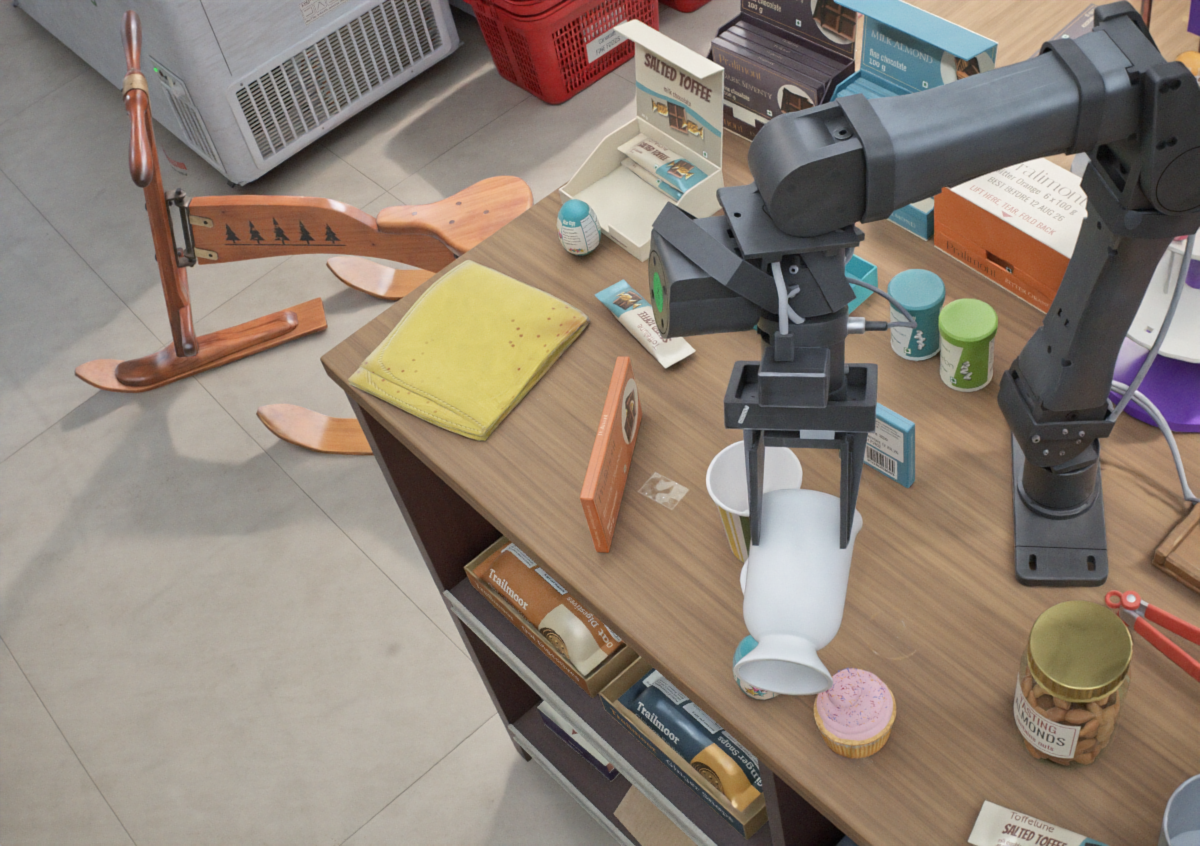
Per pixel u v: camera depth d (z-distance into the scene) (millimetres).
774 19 1505
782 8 1487
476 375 1333
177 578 2399
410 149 3111
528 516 1226
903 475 1171
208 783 2117
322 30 2941
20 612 2402
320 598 2324
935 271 1346
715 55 1530
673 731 1480
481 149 3068
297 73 2956
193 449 2601
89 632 2349
